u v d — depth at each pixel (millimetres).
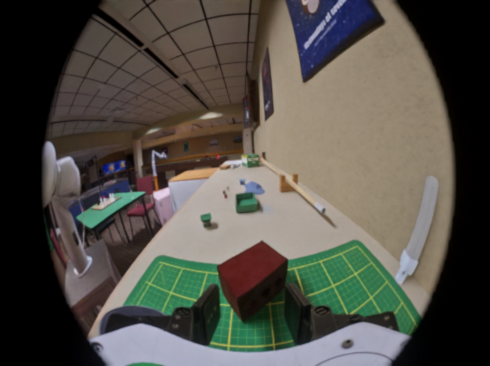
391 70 67
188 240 251
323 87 318
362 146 205
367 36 83
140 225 1823
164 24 723
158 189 4156
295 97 551
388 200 132
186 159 5850
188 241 248
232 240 256
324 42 224
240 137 11237
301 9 246
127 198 994
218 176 859
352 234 204
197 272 171
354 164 240
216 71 2348
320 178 417
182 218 343
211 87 3112
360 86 168
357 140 219
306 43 316
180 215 360
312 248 205
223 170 1066
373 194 177
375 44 75
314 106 399
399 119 86
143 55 1023
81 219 358
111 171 7012
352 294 93
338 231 228
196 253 216
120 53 631
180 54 1461
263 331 90
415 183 63
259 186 546
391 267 83
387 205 134
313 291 124
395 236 102
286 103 687
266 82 1087
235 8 835
